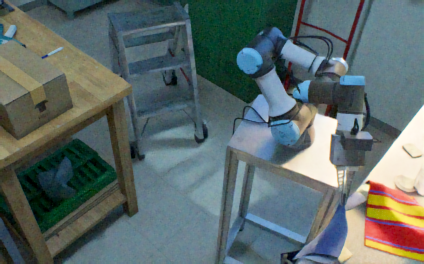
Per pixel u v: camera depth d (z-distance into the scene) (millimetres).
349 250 1114
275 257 2083
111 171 2112
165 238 2136
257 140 1410
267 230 2065
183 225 2197
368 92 2723
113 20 2216
